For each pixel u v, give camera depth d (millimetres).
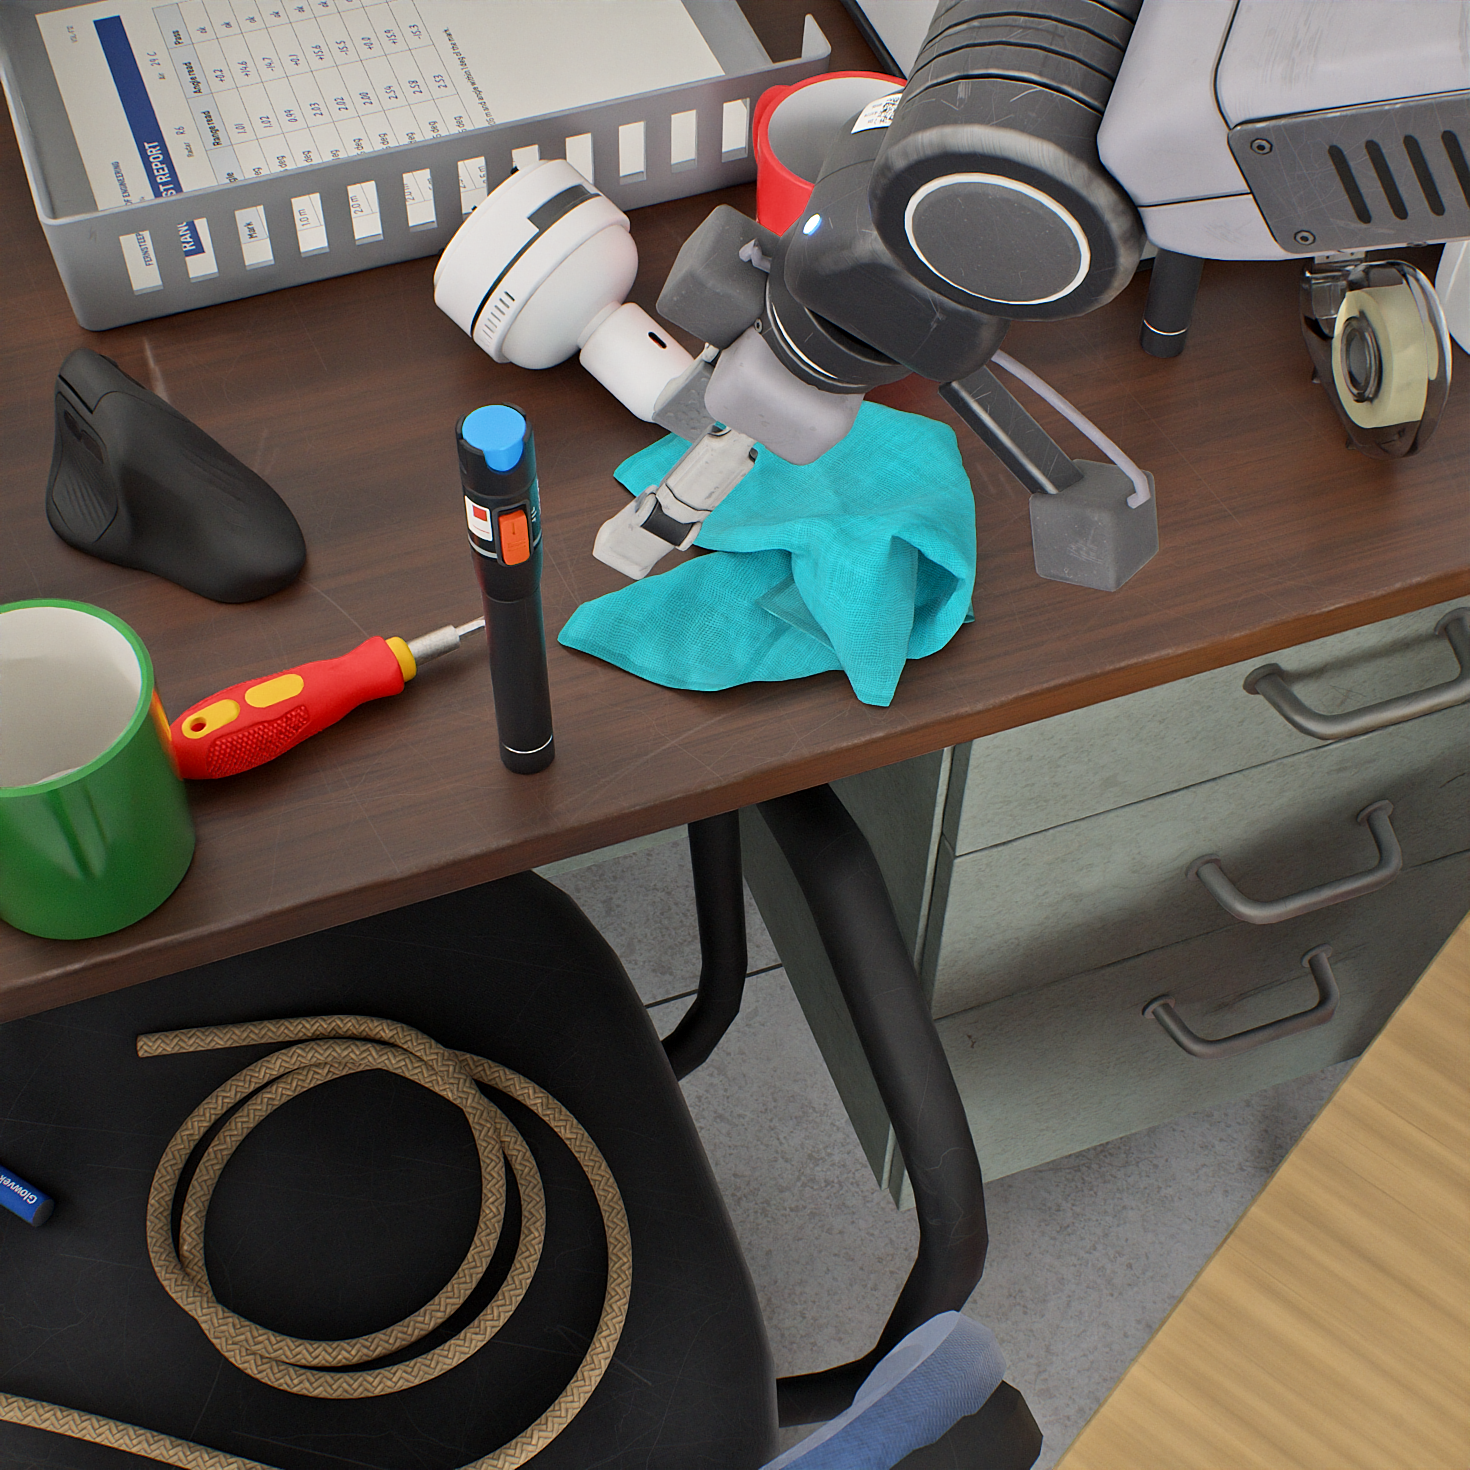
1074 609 883
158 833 768
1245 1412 891
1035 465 549
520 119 957
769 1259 1518
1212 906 1150
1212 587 890
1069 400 952
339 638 870
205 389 949
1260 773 1059
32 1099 1094
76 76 1066
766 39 1097
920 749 861
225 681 856
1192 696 983
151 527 873
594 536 903
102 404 854
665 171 1006
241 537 871
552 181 905
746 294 546
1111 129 436
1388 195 420
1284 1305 917
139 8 1098
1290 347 972
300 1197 1064
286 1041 1114
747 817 1403
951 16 465
